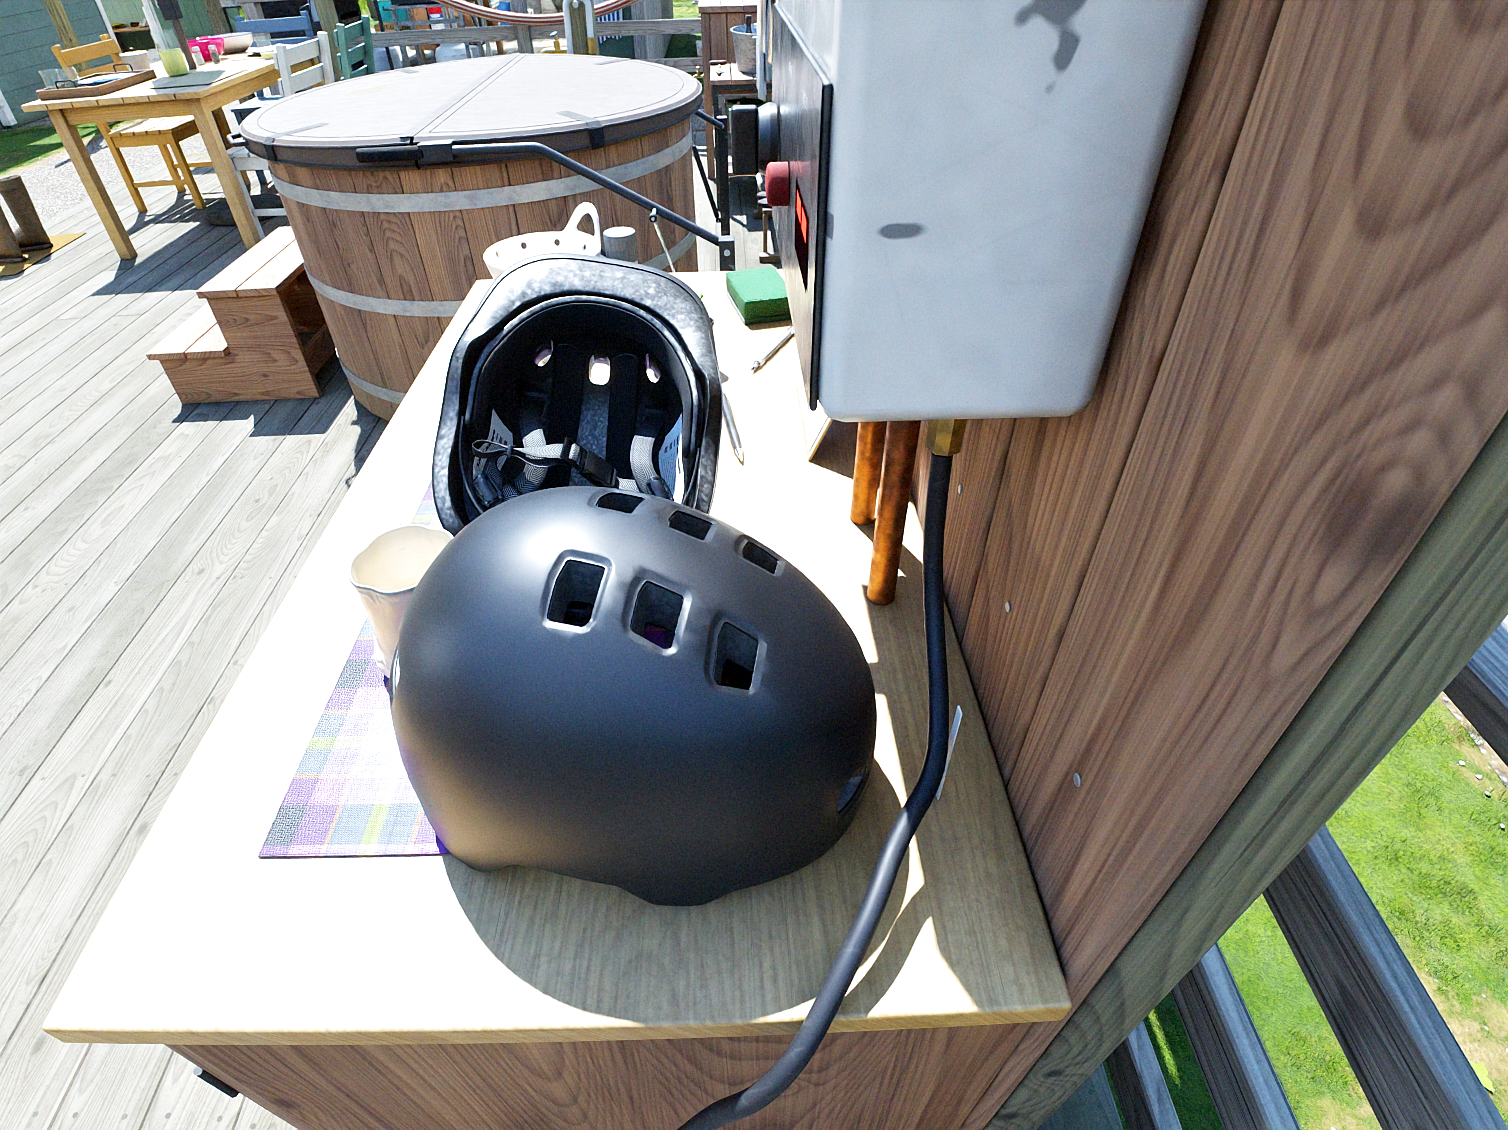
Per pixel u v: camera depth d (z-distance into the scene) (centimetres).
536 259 59.8
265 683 55.4
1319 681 24.1
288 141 187.3
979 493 52.2
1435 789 142.5
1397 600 21.6
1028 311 30.8
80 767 151.6
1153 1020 114.5
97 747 155.3
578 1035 38.7
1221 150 25.1
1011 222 28.5
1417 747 148.7
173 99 330.5
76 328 318.3
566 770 35.2
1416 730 151.1
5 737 157.3
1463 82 16.3
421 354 221.2
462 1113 53.4
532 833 37.6
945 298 30.4
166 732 158.1
